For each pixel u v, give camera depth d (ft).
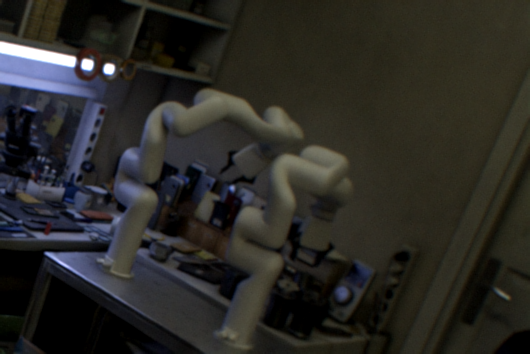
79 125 13.924
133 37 12.773
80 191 13.558
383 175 12.378
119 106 14.271
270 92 13.518
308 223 11.200
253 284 10.216
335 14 12.837
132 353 12.599
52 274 11.420
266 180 13.562
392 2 12.295
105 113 14.150
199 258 12.974
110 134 14.399
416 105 12.080
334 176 9.785
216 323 10.952
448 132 11.805
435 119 11.915
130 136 14.749
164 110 11.040
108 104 14.111
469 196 11.631
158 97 14.775
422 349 11.986
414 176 12.098
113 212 14.072
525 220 11.368
